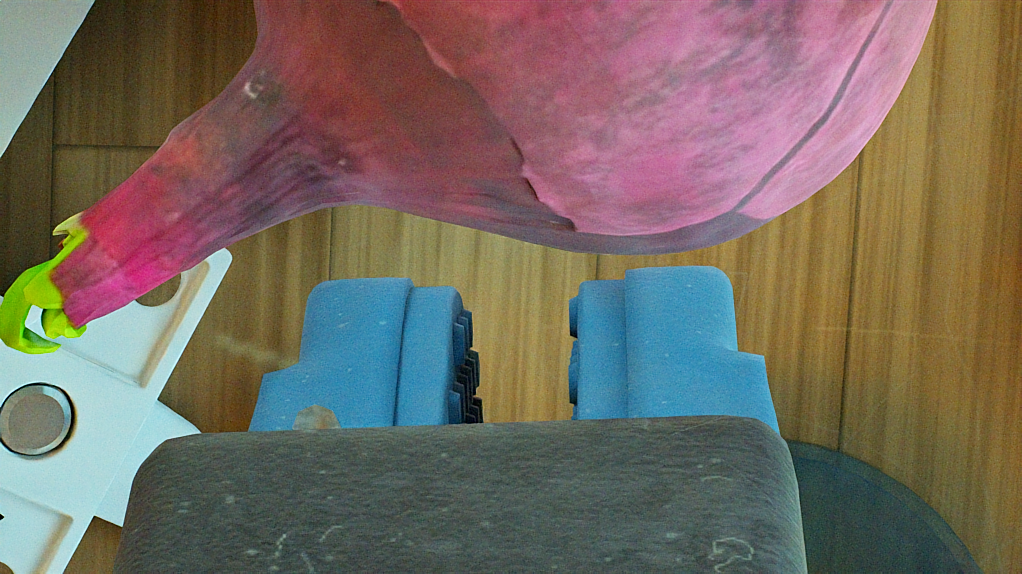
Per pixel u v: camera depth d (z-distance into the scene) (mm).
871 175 347
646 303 199
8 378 308
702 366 192
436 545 130
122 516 329
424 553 129
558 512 131
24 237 324
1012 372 357
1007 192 352
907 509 357
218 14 325
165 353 315
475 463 135
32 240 324
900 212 349
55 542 317
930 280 352
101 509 327
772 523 130
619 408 189
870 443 354
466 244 337
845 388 352
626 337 196
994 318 355
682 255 343
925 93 347
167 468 136
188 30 324
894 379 353
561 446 136
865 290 350
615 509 131
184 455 137
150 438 325
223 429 334
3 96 314
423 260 336
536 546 129
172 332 315
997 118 350
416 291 206
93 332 312
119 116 324
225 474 135
